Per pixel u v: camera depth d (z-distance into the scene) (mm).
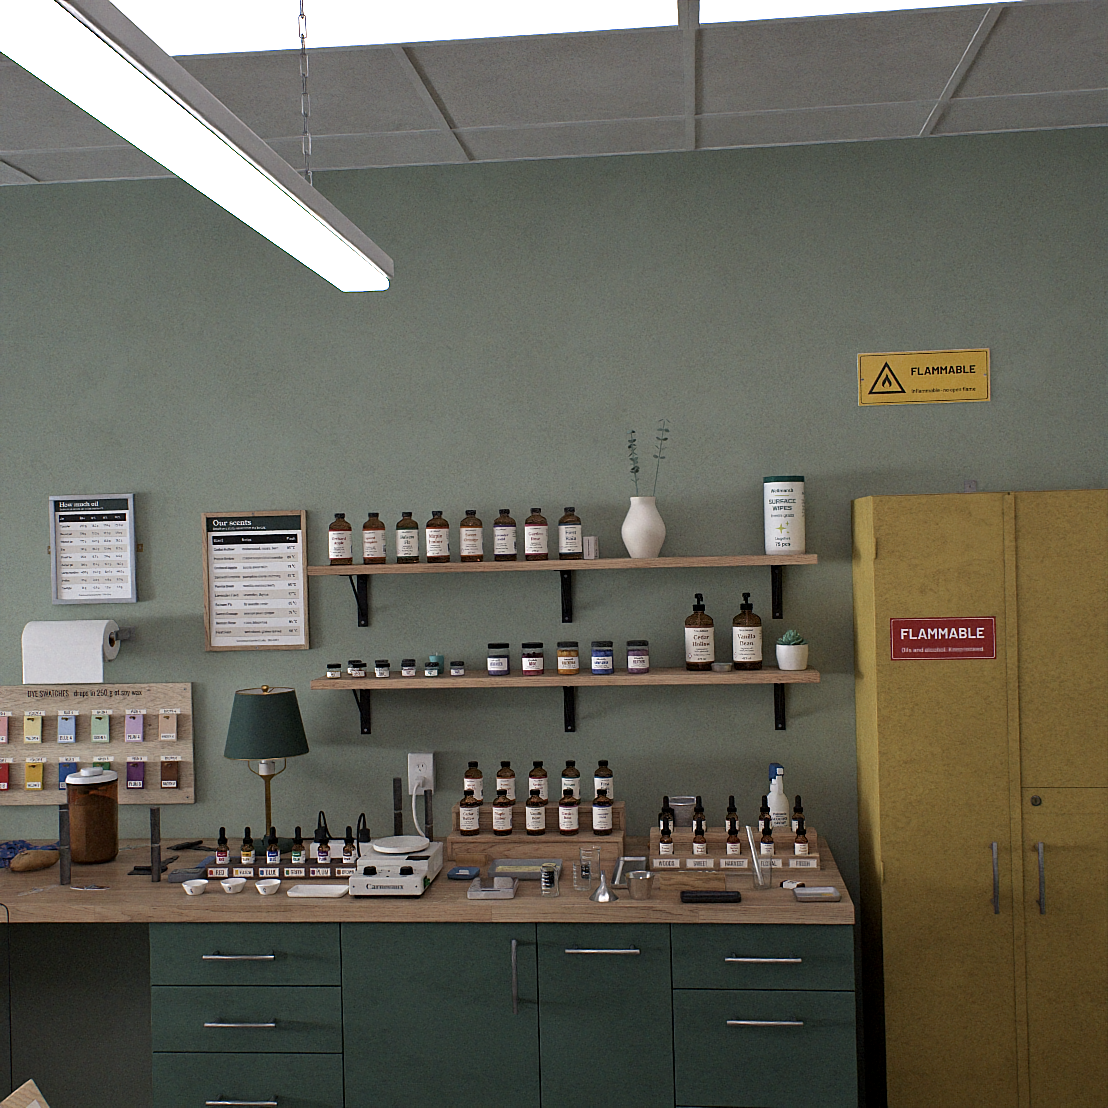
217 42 2762
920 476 3590
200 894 3183
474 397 3708
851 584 3613
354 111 3252
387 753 3749
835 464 3612
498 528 3564
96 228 3808
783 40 2860
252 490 3775
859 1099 3634
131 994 3835
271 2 2567
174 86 1081
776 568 3626
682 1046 3002
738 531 3641
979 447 3574
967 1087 3172
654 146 3599
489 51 2878
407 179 3716
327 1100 3086
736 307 3631
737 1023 2945
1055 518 3130
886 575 3171
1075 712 3133
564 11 2640
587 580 3685
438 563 3502
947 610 3158
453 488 3718
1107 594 3121
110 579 3809
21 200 3828
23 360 3836
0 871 3477
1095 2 2713
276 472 3768
